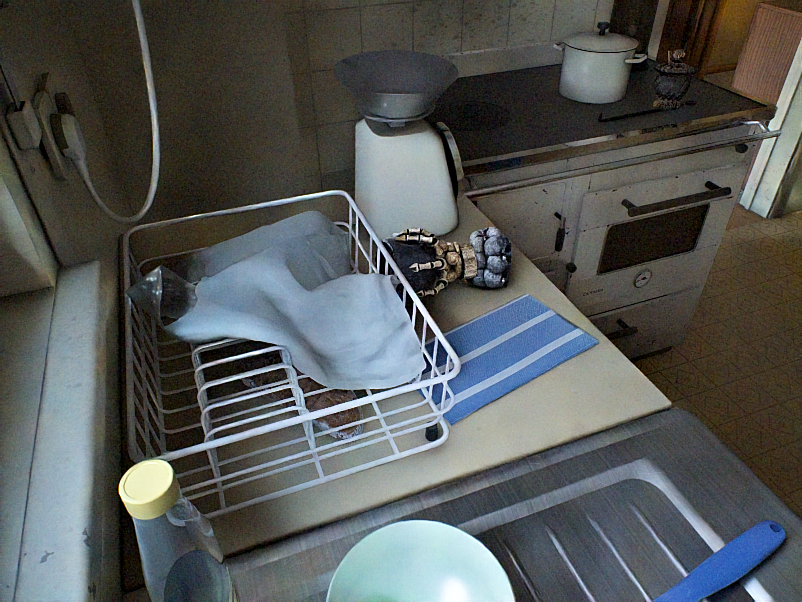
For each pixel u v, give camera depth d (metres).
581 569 0.534
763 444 1.721
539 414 0.675
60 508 0.362
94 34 1.076
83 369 0.457
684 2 4.225
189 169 1.276
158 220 1.316
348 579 0.481
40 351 0.474
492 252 0.813
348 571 0.481
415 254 0.784
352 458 0.631
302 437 0.625
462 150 1.320
